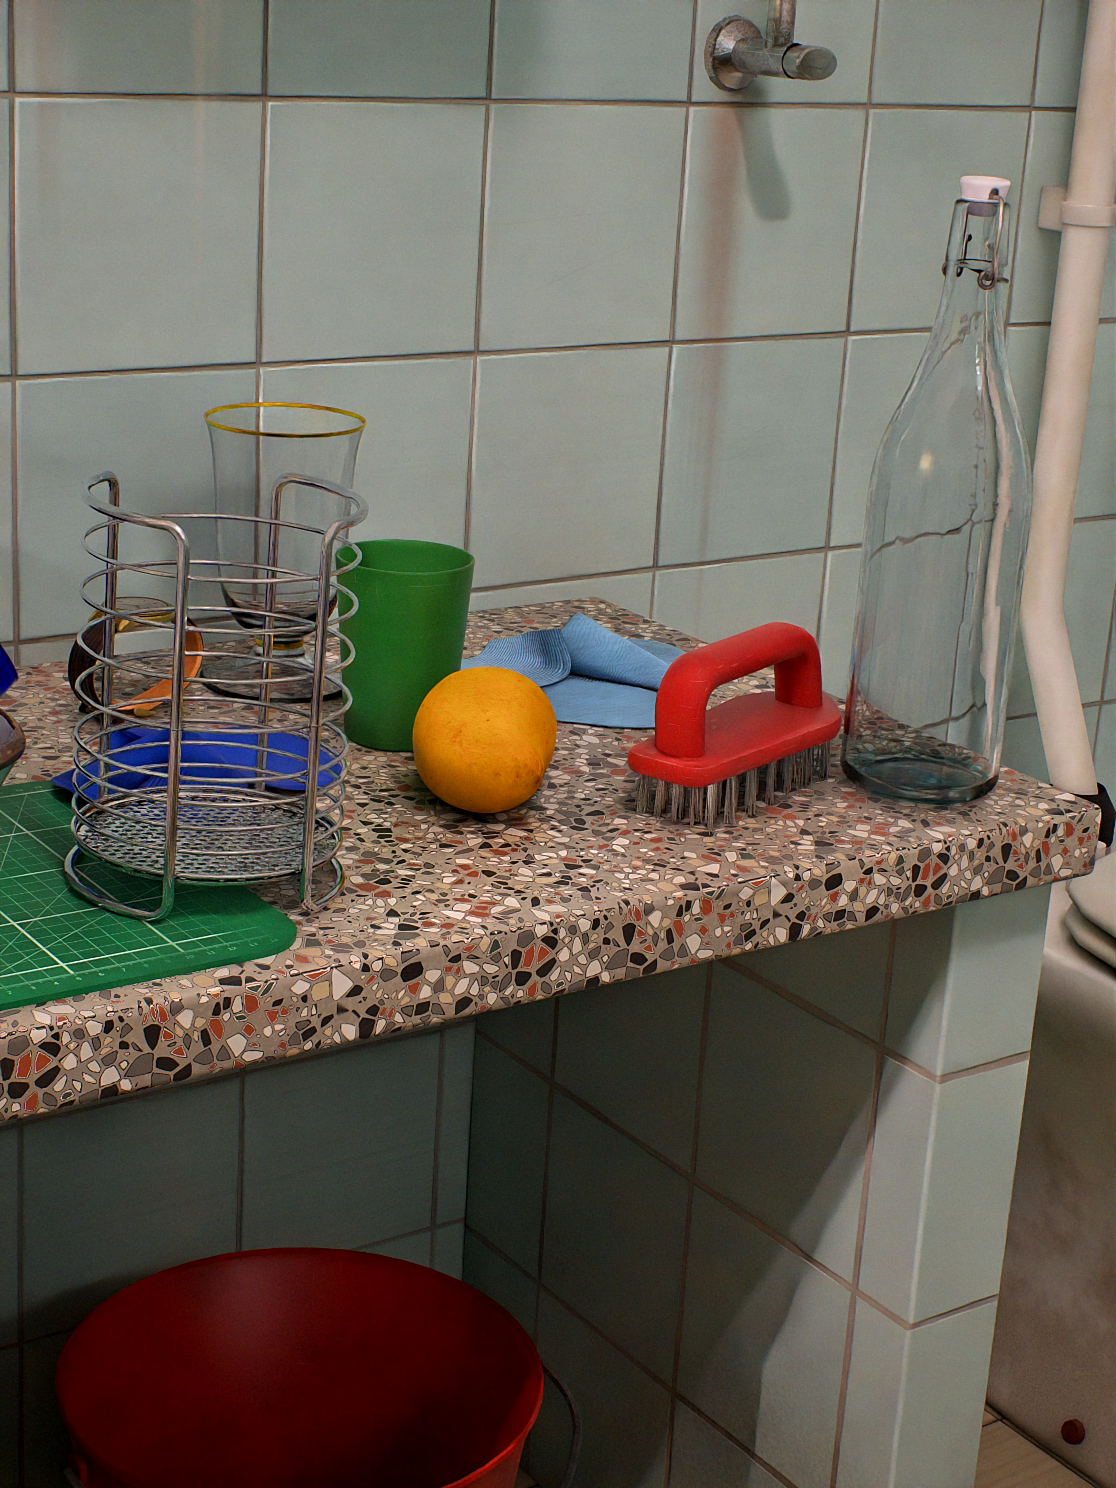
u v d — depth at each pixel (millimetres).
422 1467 1522
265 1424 1537
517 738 1220
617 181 1591
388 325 1524
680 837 1237
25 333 1392
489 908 1133
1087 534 1936
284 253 1470
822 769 1333
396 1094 1702
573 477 1638
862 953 1377
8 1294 1569
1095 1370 1773
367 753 1331
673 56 1588
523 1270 1713
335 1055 1663
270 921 1095
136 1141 1591
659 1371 1593
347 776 1294
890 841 1249
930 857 1256
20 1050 986
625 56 1567
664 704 1237
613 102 1574
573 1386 1679
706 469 1700
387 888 1149
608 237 1599
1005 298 1815
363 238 1497
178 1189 1620
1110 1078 1649
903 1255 1382
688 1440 1576
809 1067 1428
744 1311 1510
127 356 1431
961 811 1299
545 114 1545
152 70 1390
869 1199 1399
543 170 1556
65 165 1378
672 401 1667
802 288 1703
